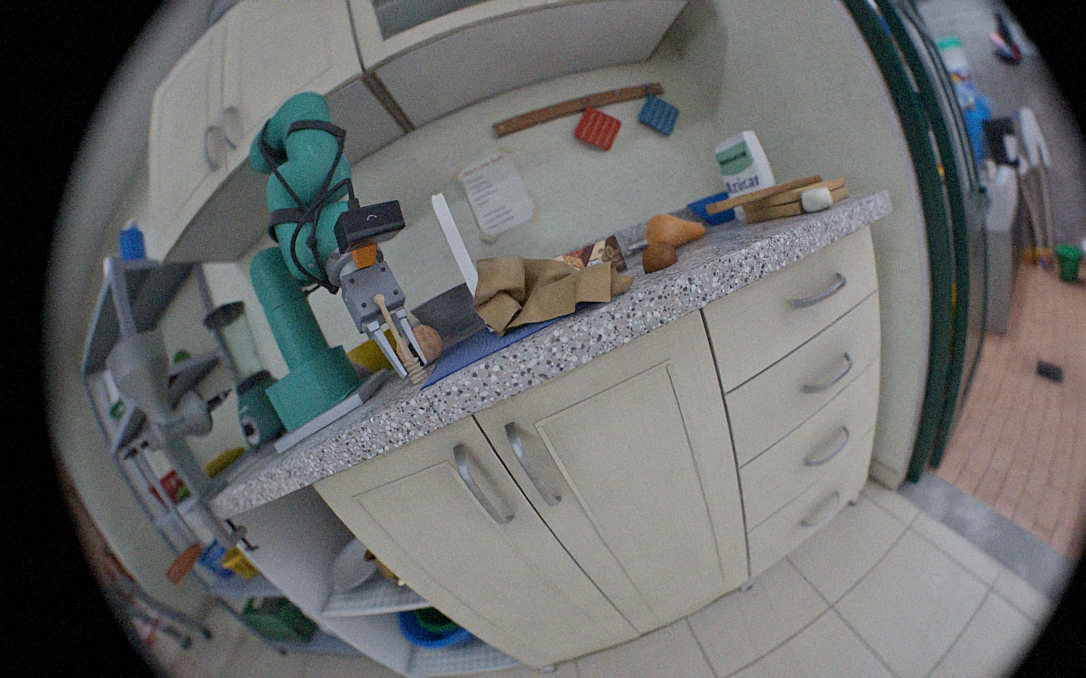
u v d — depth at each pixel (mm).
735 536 483
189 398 249
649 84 699
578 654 510
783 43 395
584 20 445
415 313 559
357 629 471
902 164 327
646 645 564
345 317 710
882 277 495
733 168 539
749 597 576
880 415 609
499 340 340
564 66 622
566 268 370
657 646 551
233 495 228
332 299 690
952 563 275
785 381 415
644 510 414
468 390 268
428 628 573
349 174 304
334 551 583
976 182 398
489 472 353
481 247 750
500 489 361
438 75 466
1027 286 572
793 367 413
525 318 317
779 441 444
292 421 323
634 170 776
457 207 713
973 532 281
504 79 591
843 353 437
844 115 389
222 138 269
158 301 431
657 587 477
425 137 648
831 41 295
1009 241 446
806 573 549
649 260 357
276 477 242
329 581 500
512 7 354
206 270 537
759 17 390
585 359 283
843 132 417
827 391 446
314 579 459
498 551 385
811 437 464
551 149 724
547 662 502
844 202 349
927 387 474
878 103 300
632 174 778
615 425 370
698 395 385
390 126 556
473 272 396
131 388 127
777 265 302
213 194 302
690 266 305
